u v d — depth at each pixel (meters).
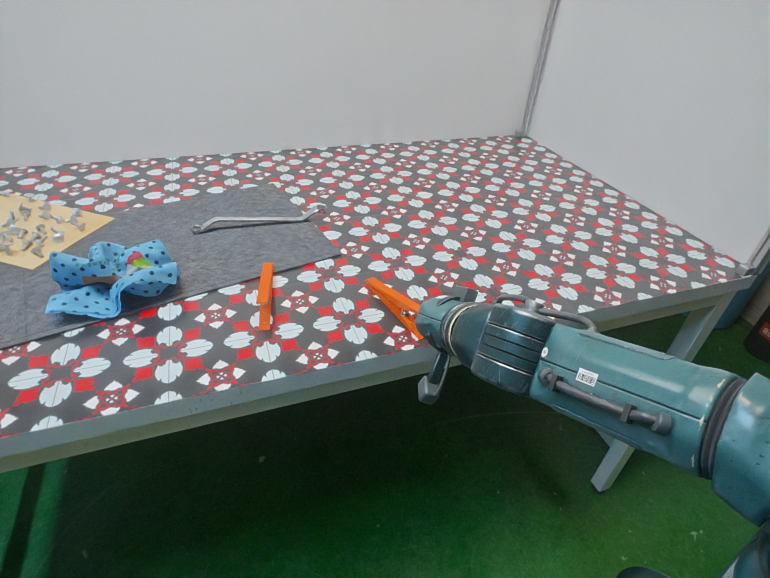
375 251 0.834
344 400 1.530
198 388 0.560
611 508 1.287
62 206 0.873
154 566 1.099
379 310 0.701
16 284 0.689
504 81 1.299
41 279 0.703
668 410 0.269
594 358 0.310
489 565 1.148
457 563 1.147
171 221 0.865
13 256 0.741
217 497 1.242
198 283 0.719
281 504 1.237
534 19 1.224
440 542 1.184
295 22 1.038
